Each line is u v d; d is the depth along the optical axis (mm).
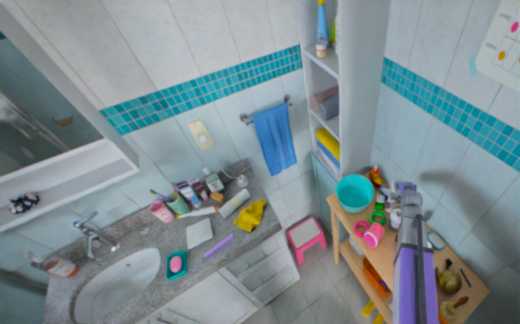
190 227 1025
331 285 1765
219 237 1008
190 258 953
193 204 1091
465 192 838
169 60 776
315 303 1691
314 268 1850
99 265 950
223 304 1245
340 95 892
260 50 931
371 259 1012
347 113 972
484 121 672
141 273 1080
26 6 553
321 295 1724
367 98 992
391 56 872
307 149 1444
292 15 925
